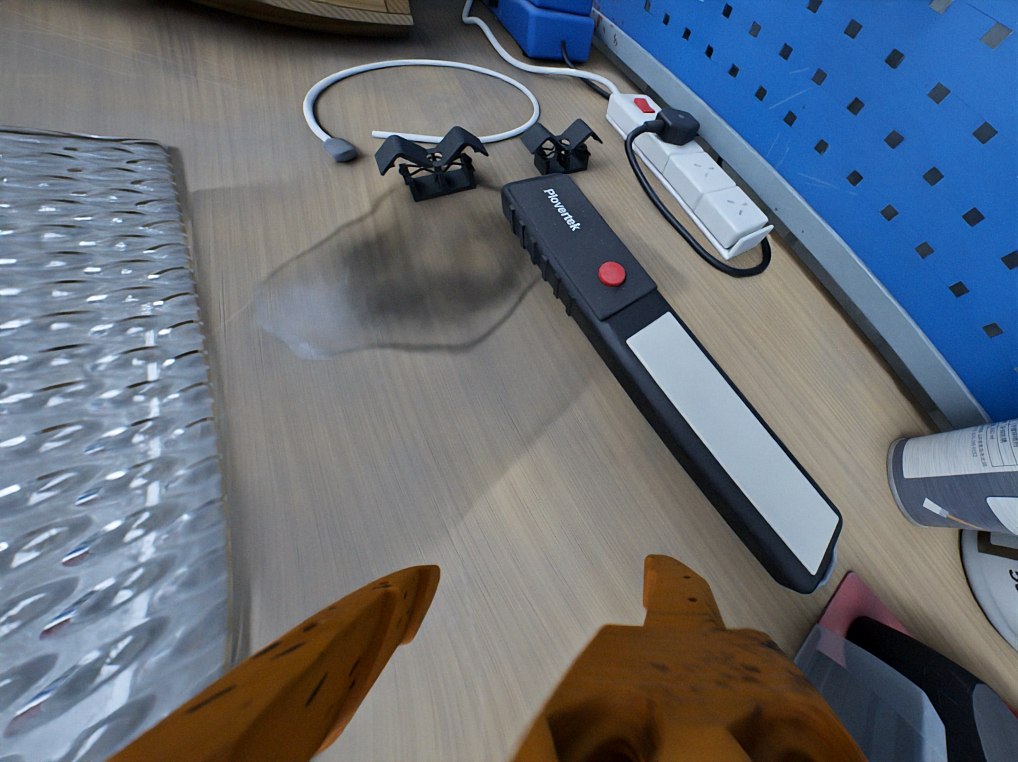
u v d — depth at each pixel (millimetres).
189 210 115
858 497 174
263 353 100
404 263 146
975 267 170
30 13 142
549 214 164
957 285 284
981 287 171
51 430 79
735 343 206
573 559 109
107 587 70
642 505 131
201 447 83
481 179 198
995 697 90
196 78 151
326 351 111
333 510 87
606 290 151
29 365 84
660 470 143
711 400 141
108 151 118
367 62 217
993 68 130
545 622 93
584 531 116
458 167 195
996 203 151
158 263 103
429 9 309
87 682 66
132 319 93
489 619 88
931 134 165
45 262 96
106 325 91
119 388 85
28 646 67
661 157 262
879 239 213
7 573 70
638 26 308
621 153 280
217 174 127
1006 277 158
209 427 86
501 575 97
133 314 94
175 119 135
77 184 109
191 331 96
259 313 106
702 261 239
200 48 163
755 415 149
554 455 129
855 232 225
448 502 103
